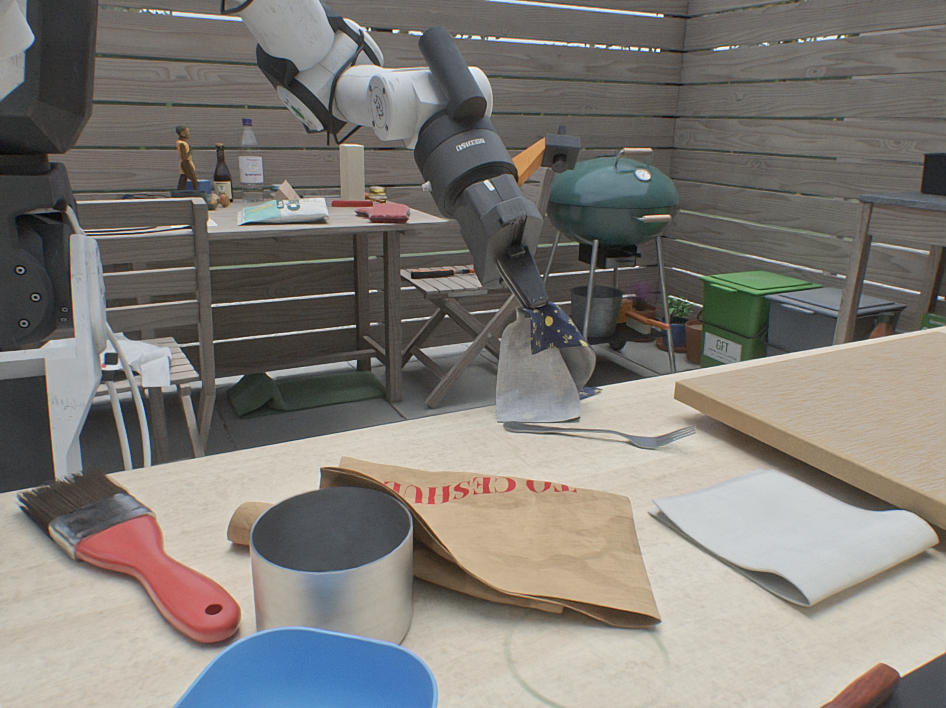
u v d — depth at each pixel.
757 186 3.197
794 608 0.418
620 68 3.359
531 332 0.657
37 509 0.475
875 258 2.753
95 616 0.400
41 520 0.475
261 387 2.691
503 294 3.426
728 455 0.605
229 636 0.379
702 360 3.077
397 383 2.783
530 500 0.494
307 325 3.032
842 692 0.322
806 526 0.491
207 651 0.375
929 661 0.375
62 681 0.355
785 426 0.576
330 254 2.989
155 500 0.518
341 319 3.093
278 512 0.401
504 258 0.681
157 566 0.419
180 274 1.571
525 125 3.222
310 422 2.602
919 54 2.527
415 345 3.104
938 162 2.240
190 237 1.543
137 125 2.544
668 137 3.597
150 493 0.527
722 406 0.622
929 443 0.551
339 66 0.916
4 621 0.395
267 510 0.393
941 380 0.687
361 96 0.848
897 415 0.602
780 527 0.490
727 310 2.895
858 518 0.495
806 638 0.395
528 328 0.677
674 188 2.834
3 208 0.669
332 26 0.907
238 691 0.318
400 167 3.017
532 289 0.669
